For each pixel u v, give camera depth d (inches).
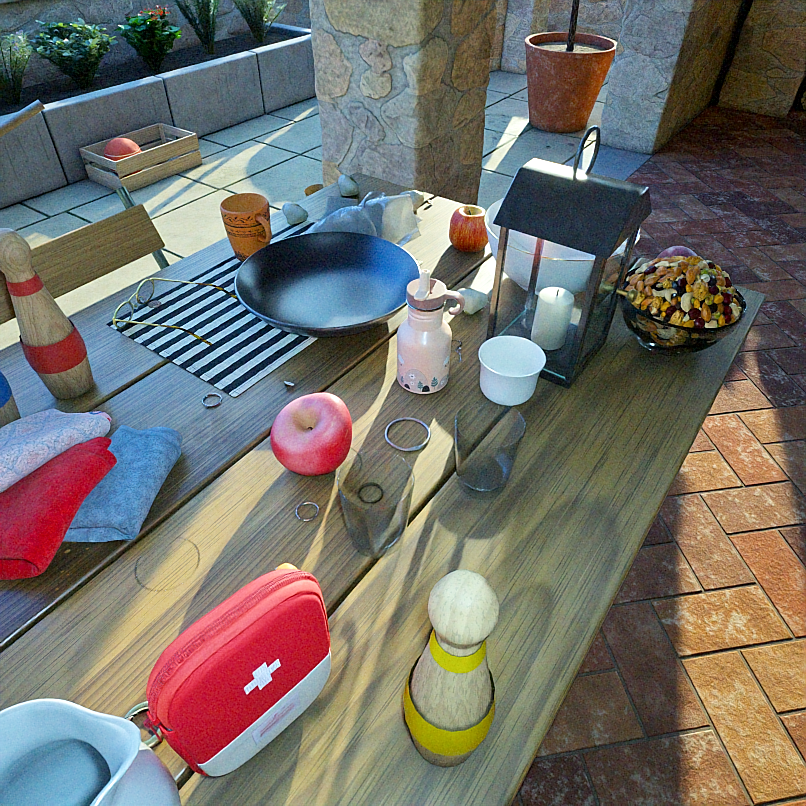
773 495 65.01
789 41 147.96
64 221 111.05
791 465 68.20
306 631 16.81
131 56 145.57
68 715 13.54
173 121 136.03
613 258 28.58
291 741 19.23
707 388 32.03
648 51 126.45
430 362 30.03
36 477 24.54
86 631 21.87
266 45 158.28
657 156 136.88
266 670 16.21
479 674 15.35
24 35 119.38
